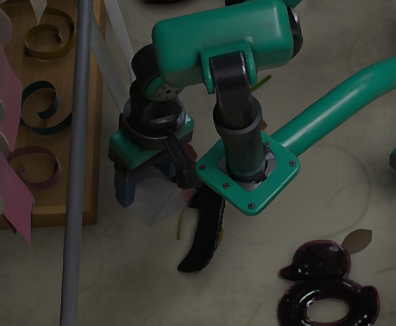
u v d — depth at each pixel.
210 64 0.698
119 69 1.212
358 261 1.071
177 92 0.908
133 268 1.097
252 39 0.692
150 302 1.078
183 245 1.102
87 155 1.125
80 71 0.835
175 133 0.956
